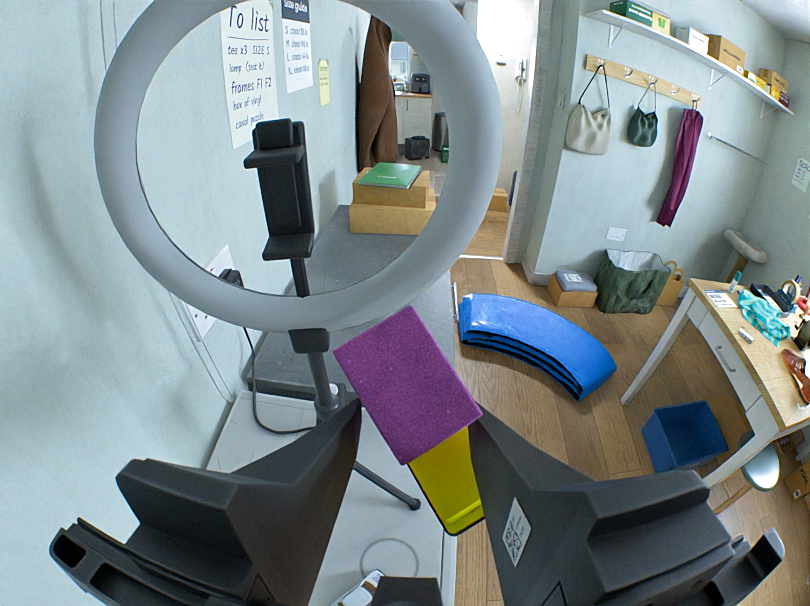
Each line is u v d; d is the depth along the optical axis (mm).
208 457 473
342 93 1149
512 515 68
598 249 1964
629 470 1102
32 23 97
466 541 967
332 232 1040
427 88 4269
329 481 85
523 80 2536
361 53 1369
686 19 935
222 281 223
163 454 360
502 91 2635
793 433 905
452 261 225
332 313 238
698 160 1443
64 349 218
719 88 1114
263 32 504
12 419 144
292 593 58
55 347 206
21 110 129
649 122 1357
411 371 97
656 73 1212
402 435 91
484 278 2231
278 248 192
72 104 184
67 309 223
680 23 968
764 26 675
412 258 221
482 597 791
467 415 92
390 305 239
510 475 72
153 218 184
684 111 1235
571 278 1958
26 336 172
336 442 90
